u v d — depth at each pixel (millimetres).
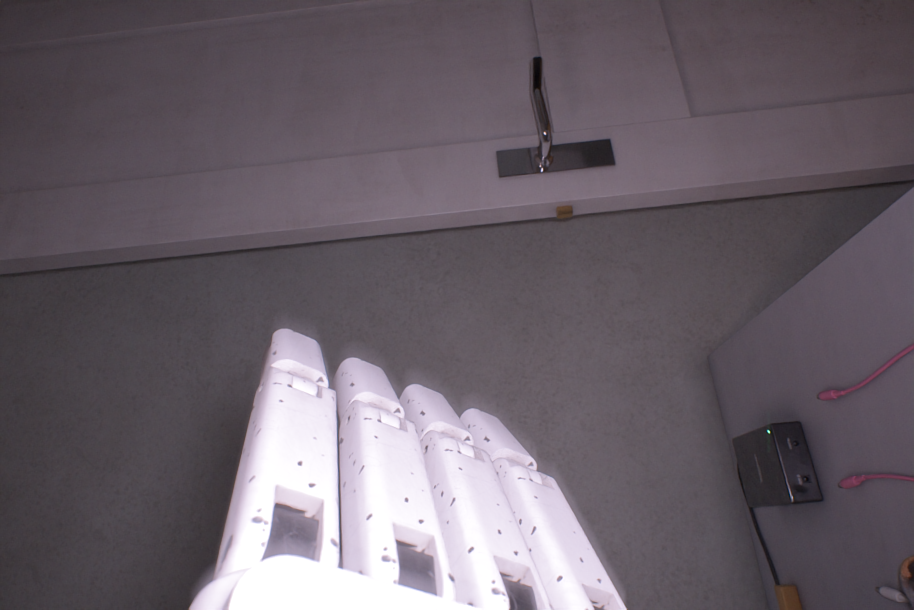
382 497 98
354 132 808
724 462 889
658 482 887
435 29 864
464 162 760
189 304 1059
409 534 95
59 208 785
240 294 1058
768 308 727
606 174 736
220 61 875
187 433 973
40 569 914
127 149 830
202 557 901
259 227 749
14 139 853
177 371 1014
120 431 984
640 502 879
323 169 774
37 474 969
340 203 753
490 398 953
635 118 763
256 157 807
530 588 99
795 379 680
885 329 523
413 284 1037
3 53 918
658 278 1004
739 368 824
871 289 536
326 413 113
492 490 121
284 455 94
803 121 741
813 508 669
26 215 786
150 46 898
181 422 981
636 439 912
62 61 901
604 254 1028
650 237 1033
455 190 746
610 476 895
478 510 111
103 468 963
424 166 762
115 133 842
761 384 764
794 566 724
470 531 105
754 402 789
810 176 717
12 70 903
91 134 845
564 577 108
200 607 68
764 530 796
